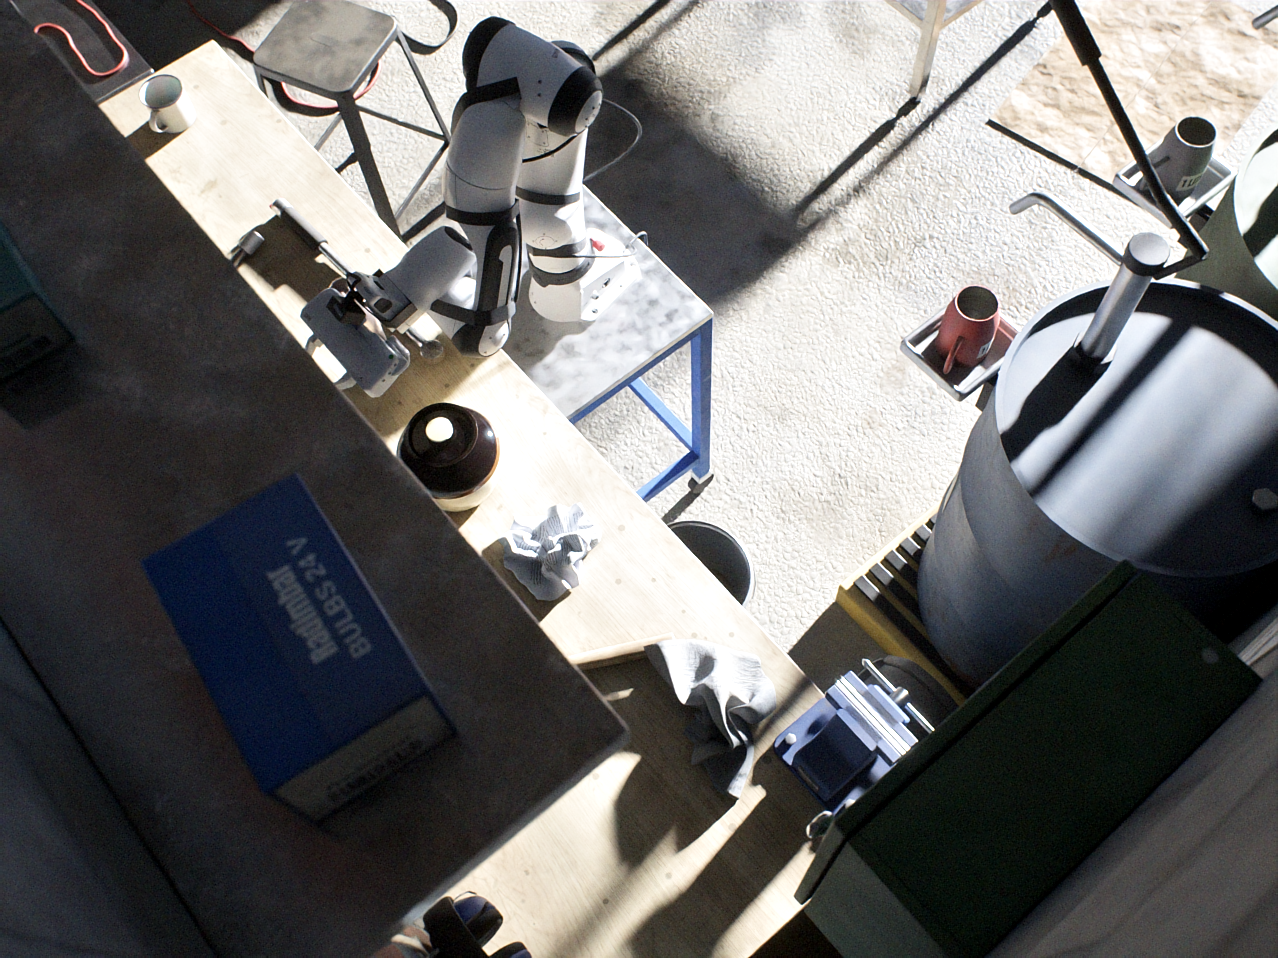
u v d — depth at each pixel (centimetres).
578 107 177.4
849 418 321.1
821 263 342.1
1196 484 205.0
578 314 239.6
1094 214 347.1
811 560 304.4
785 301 337.1
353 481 81.8
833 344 330.8
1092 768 101.4
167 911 67.3
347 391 223.8
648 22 382.2
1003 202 349.6
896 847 99.1
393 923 69.9
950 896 97.4
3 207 92.3
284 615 68.2
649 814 190.3
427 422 202.6
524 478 215.4
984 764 101.7
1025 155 356.6
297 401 84.5
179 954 63.9
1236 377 213.5
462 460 199.9
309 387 85.0
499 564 208.6
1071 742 102.4
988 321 231.5
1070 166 354.5
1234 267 228.8
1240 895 44.3
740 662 200.0
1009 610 236.0
